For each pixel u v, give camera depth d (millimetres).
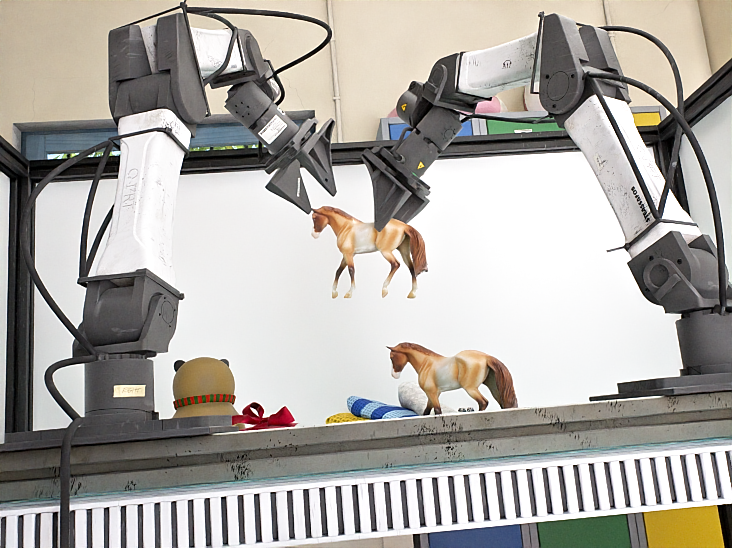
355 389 1503
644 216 753
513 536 1777
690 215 1585
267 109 1052
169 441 583
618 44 2576
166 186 757
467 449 595
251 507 536
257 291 1535
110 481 574
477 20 2552
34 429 1450
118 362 645
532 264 1582
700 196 1539
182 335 1506
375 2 2535
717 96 1402
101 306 680
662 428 608
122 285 719
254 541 531
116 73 797
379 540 1664
